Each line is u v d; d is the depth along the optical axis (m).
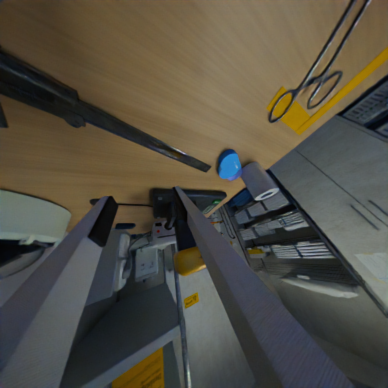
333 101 0.125
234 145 0.148
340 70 0.099
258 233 1.732
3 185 0.119
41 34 0.053
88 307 0.593
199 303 1.251
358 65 0.099
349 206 0.843
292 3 0.062
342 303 1.146
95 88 0.073
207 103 0.096
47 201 0.153
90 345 0.430
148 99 0.085
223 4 0.058
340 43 0.083
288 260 1.601
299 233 1.470
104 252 0.293
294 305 1.546
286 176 1.236
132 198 0.204
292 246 1.292
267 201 1.505
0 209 0.115
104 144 0.106
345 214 0.862
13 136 0.085
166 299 0.681
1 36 0.052
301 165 1.109
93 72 0.067
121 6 0.052
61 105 0.075
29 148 0.094
